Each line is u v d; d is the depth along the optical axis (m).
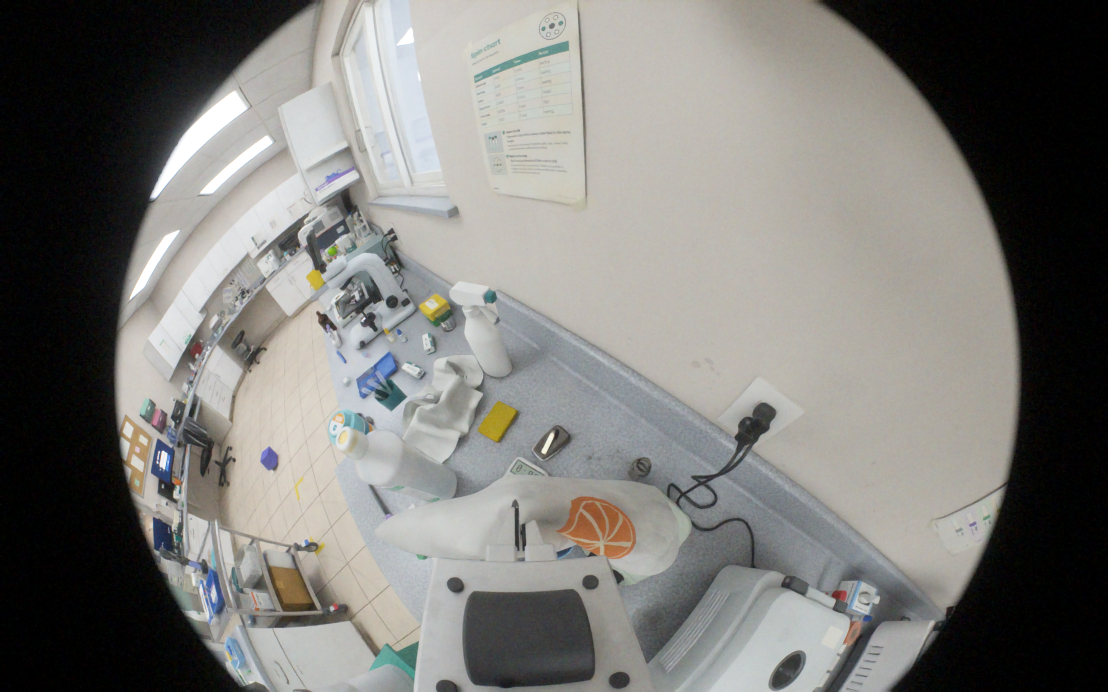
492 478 0.444
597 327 0.442
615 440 0.477
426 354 0.794
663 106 0.130
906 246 0.054
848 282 0.120
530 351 0.615
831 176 0.080
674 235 0.231
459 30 0.102
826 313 0.154
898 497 0.121
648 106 0.138
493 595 0.056
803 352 0.196
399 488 0.280
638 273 0.302
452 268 0.742
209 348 1.243
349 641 0.475
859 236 0.090
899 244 0.059
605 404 0.523
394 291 0.853
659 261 0.268
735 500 0.384
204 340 1.099
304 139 0.419
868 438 0.159
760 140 0.103
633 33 0.074
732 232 0.183
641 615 0.286
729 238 0.190
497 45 0.124
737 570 0.257
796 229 0.134
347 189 1.337
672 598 0.298
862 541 0.188
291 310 2.477
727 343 0.272
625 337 0.407
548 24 0.086
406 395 0.674
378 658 0.191
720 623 0.185
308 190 0.646
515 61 0.143
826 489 0.247
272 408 1.603
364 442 0.237
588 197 0.265
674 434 0.451
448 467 0.430
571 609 0.052
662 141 0.160
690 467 0.433
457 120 0.267
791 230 0.139
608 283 0.351
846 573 0.212
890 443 0.129
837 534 0.232
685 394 0.391
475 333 0.462
